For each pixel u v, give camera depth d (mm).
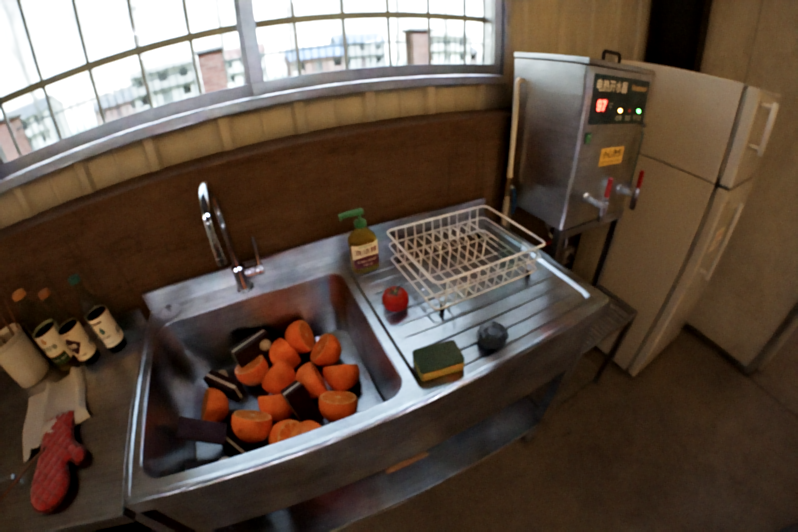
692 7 1057
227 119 810
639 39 1281
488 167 1139
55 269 648
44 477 405
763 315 1189
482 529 997
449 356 643
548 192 1004
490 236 1047
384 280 920
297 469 546
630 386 1425
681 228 1042
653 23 1245
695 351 1526
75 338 646
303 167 861
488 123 1041
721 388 1289
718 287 1432
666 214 1090
